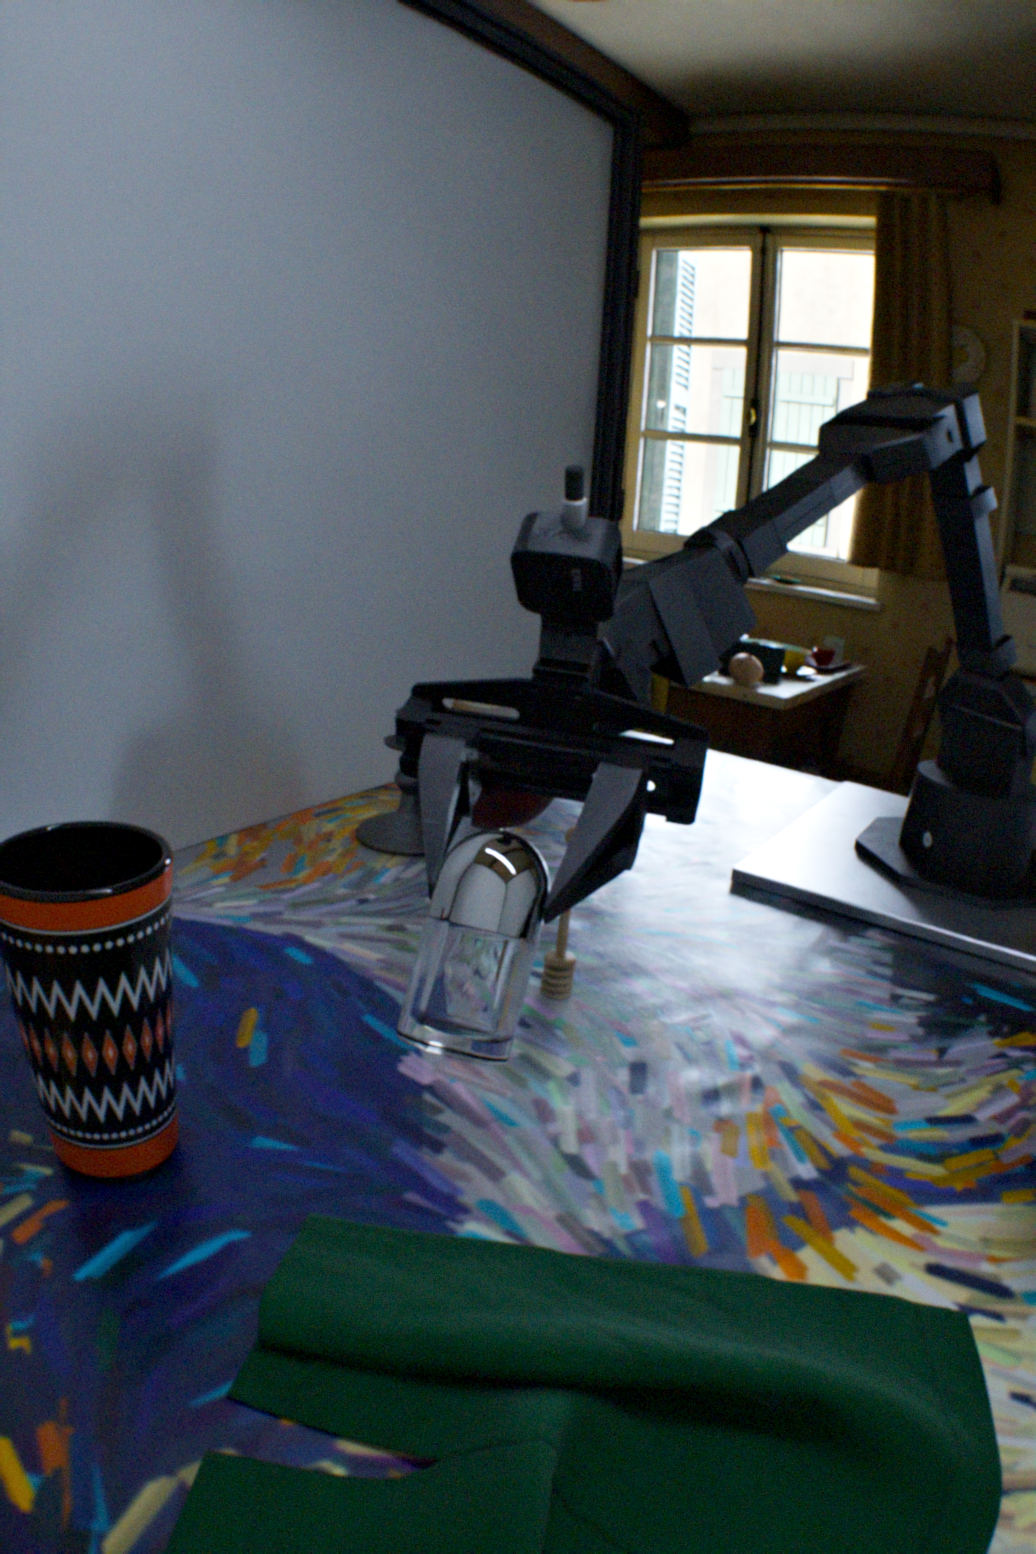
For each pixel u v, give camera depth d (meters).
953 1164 0.436
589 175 0.969
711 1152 0.452
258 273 0.668
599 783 0.419
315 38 0.613
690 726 0.449
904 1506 0.240
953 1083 0.508
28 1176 0.387
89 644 0.651
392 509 0.873
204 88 0.558
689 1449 0.278
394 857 0.791
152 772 0.728
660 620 0.547
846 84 2.136
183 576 0.704
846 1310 0.342
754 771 1.106
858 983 0.626
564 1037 0.550
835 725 2.841
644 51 2.169
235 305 0.661
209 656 0.746
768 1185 0.427
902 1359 0.312
